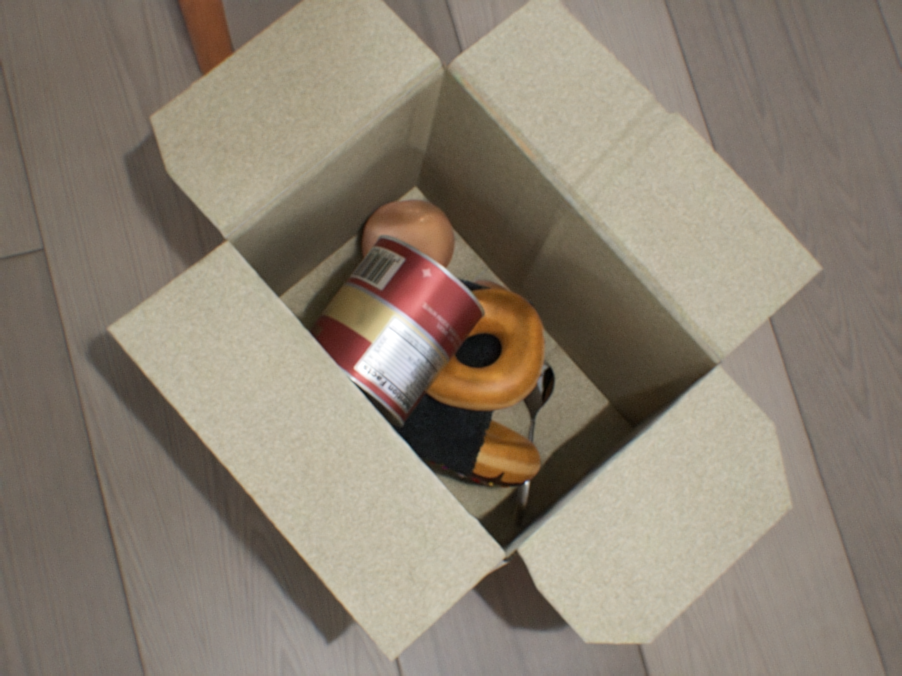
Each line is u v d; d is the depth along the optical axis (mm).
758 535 951
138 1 1268
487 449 1118
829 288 1278
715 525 950
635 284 1003
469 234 1228
